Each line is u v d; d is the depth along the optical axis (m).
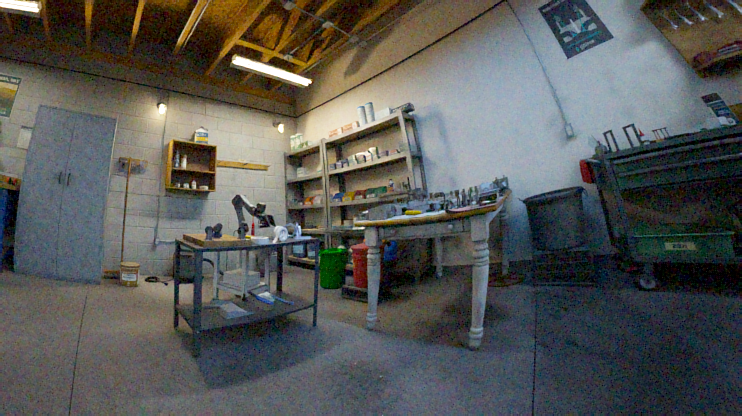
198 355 0.970
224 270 2.998
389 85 2.766
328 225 2.849
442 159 1.973
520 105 1.239
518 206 1.105
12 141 2.442
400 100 2.589
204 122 3.654
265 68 3.100
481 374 0.333
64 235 2.021
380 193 2.406
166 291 2.091
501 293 0.781
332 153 3.504
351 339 1.001
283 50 3.887
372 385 0.546
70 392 0.495
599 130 0.560
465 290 1.080
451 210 0.943
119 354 0.887
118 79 3.260
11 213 2.001
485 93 1.602
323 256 2.213
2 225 1.669
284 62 4.095
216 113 3.791
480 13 1.629
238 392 0.660
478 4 1.640
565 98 0.828
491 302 0.754
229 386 0.707
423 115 2.273
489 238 1.280
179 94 3.640
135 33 2.966
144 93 3.415
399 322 1.032
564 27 0.802
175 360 0.914
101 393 0.546
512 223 1.115
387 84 2.796
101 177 2.385
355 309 1.431
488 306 0.733
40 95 2.773
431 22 2.232
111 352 0.889
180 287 2.261
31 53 2.869
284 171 3.950
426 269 1.693
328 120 3.706
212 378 0.770
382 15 2.920
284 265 3.340
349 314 1.365
